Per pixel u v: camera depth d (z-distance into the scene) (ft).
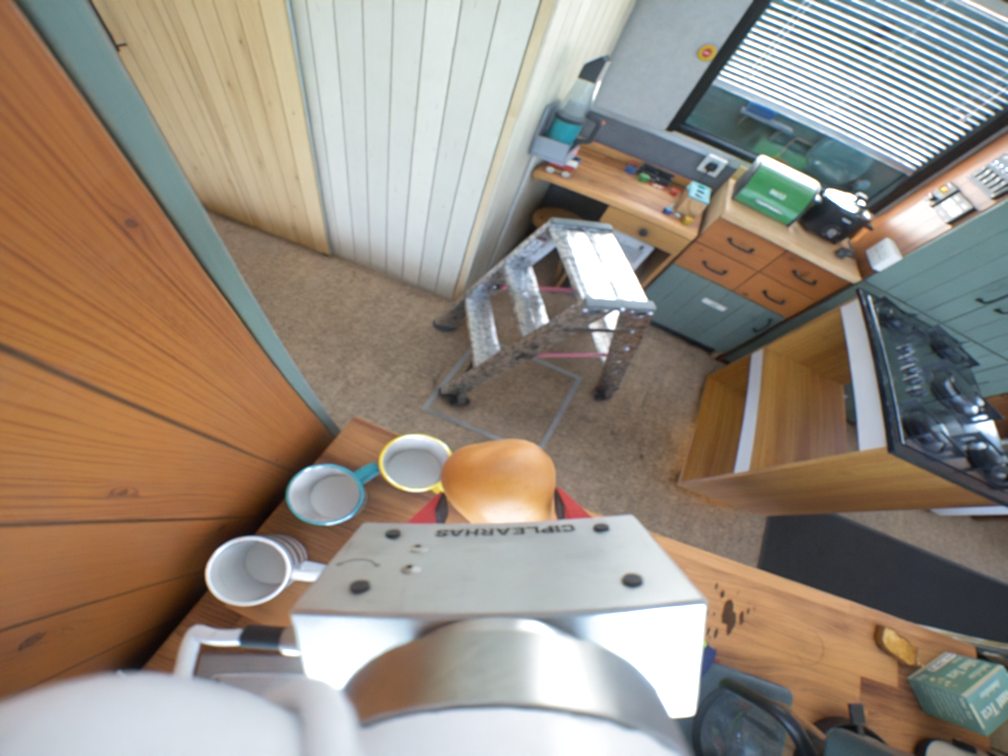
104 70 0.287
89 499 0.578
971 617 4.560
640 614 0.280
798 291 4.439
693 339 6.342
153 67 3.492
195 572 1.172
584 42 2.878
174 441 0.730
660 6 3.227
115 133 0.333
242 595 1.055
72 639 0.710
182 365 0.639
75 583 0.639
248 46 2.932
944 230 3.110
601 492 4.689
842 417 4.345
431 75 2.784
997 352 3.814
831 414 4.327
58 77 0.258
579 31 2.618
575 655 0.207
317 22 2.625
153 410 0.627
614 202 4.311
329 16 2.552
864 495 3.089
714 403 5.553
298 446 1.470
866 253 4.060
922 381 2.721
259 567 1.271
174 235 0.470
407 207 4.420
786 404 4.238
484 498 0.649
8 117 0.248
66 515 0.545
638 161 4.922
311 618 0.284
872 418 2.658
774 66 3.391
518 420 5.026
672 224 4.262
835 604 1.627
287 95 3.324
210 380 0.741
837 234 4.011
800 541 4.778
